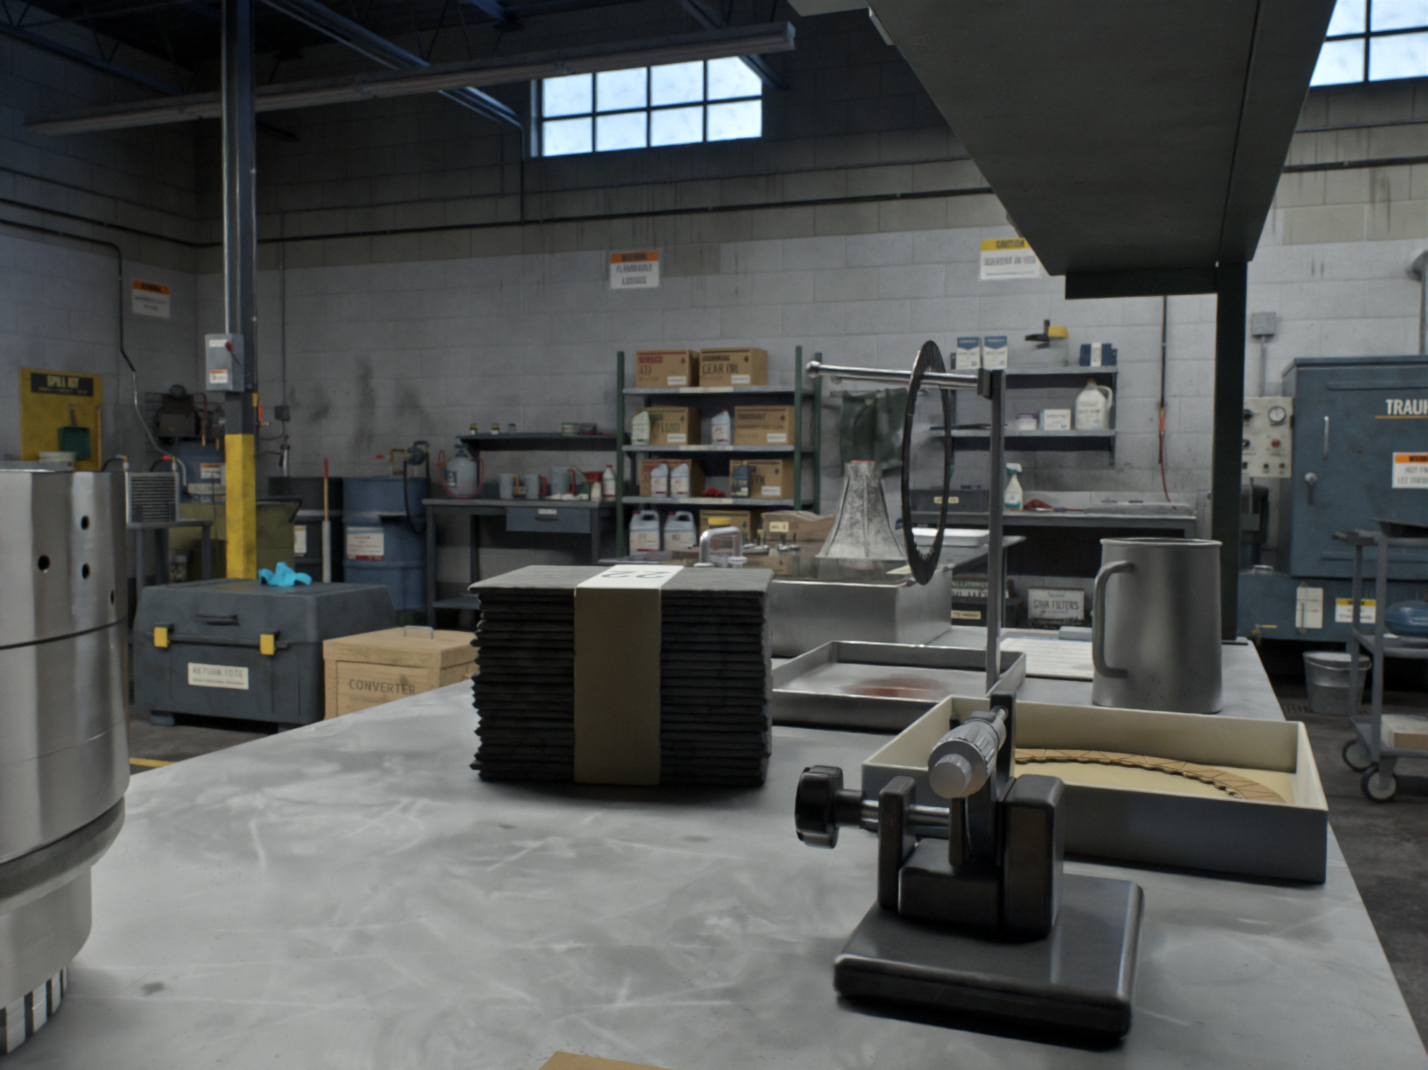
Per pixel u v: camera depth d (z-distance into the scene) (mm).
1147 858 590
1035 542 7369
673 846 610
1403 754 4128
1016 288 7344
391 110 8782
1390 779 4178
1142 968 463
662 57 6321
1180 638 948
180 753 4782
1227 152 887
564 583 743
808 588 1229
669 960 467
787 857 594
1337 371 5900
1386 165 6646
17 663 361
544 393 8461
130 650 7480
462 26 7849
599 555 7744
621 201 8200
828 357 7759
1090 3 609
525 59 6504
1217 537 1363
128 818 651
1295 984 450
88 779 393
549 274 8411
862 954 433
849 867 579
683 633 724
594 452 8349
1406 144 6609
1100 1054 394
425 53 8666
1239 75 717
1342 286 6744
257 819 651
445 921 506
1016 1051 396
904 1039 403
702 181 7997
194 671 5166
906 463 915
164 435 8661
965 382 950
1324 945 487
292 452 9209
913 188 7531
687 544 7695
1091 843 599
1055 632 1455
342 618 5142
